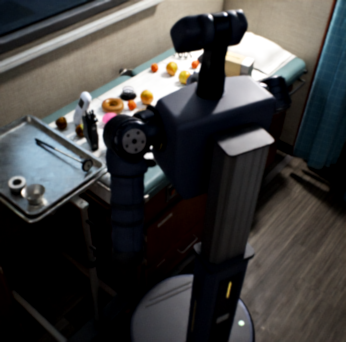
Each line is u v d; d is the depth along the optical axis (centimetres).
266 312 225.4
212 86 111.8
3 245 229.6
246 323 192.1
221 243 126.7
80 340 198.0
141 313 193.2
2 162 160.5
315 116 263.6
